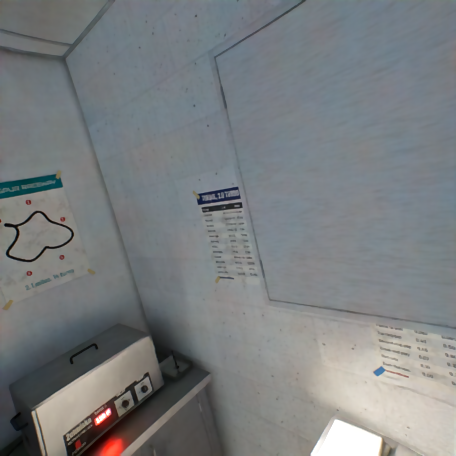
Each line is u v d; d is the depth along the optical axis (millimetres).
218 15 1095
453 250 548
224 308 1541
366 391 1136
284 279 813
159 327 2045
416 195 559
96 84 1713
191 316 1758
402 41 514
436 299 588
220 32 1109
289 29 624
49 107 1771
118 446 1371
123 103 1603
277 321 1328
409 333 969
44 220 1723
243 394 1639
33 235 1683
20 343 1630
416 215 569
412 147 543
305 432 1409
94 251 1905
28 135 1693
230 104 768
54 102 1790
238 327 1511
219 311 1575
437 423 1007
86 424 1391
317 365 1252
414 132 535
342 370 1178
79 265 1838
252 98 722
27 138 1689
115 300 1985
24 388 1417
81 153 1878
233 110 767
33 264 1677
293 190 719
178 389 1625
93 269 1897
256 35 673
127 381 1527
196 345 1809
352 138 603
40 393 1342
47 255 1725
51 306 1731
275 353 1392
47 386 1378
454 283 562
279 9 626
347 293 705
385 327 1014
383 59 536
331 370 1212
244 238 1312
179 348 1949
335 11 564
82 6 1425
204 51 1177
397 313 643
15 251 1625
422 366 975
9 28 1511
